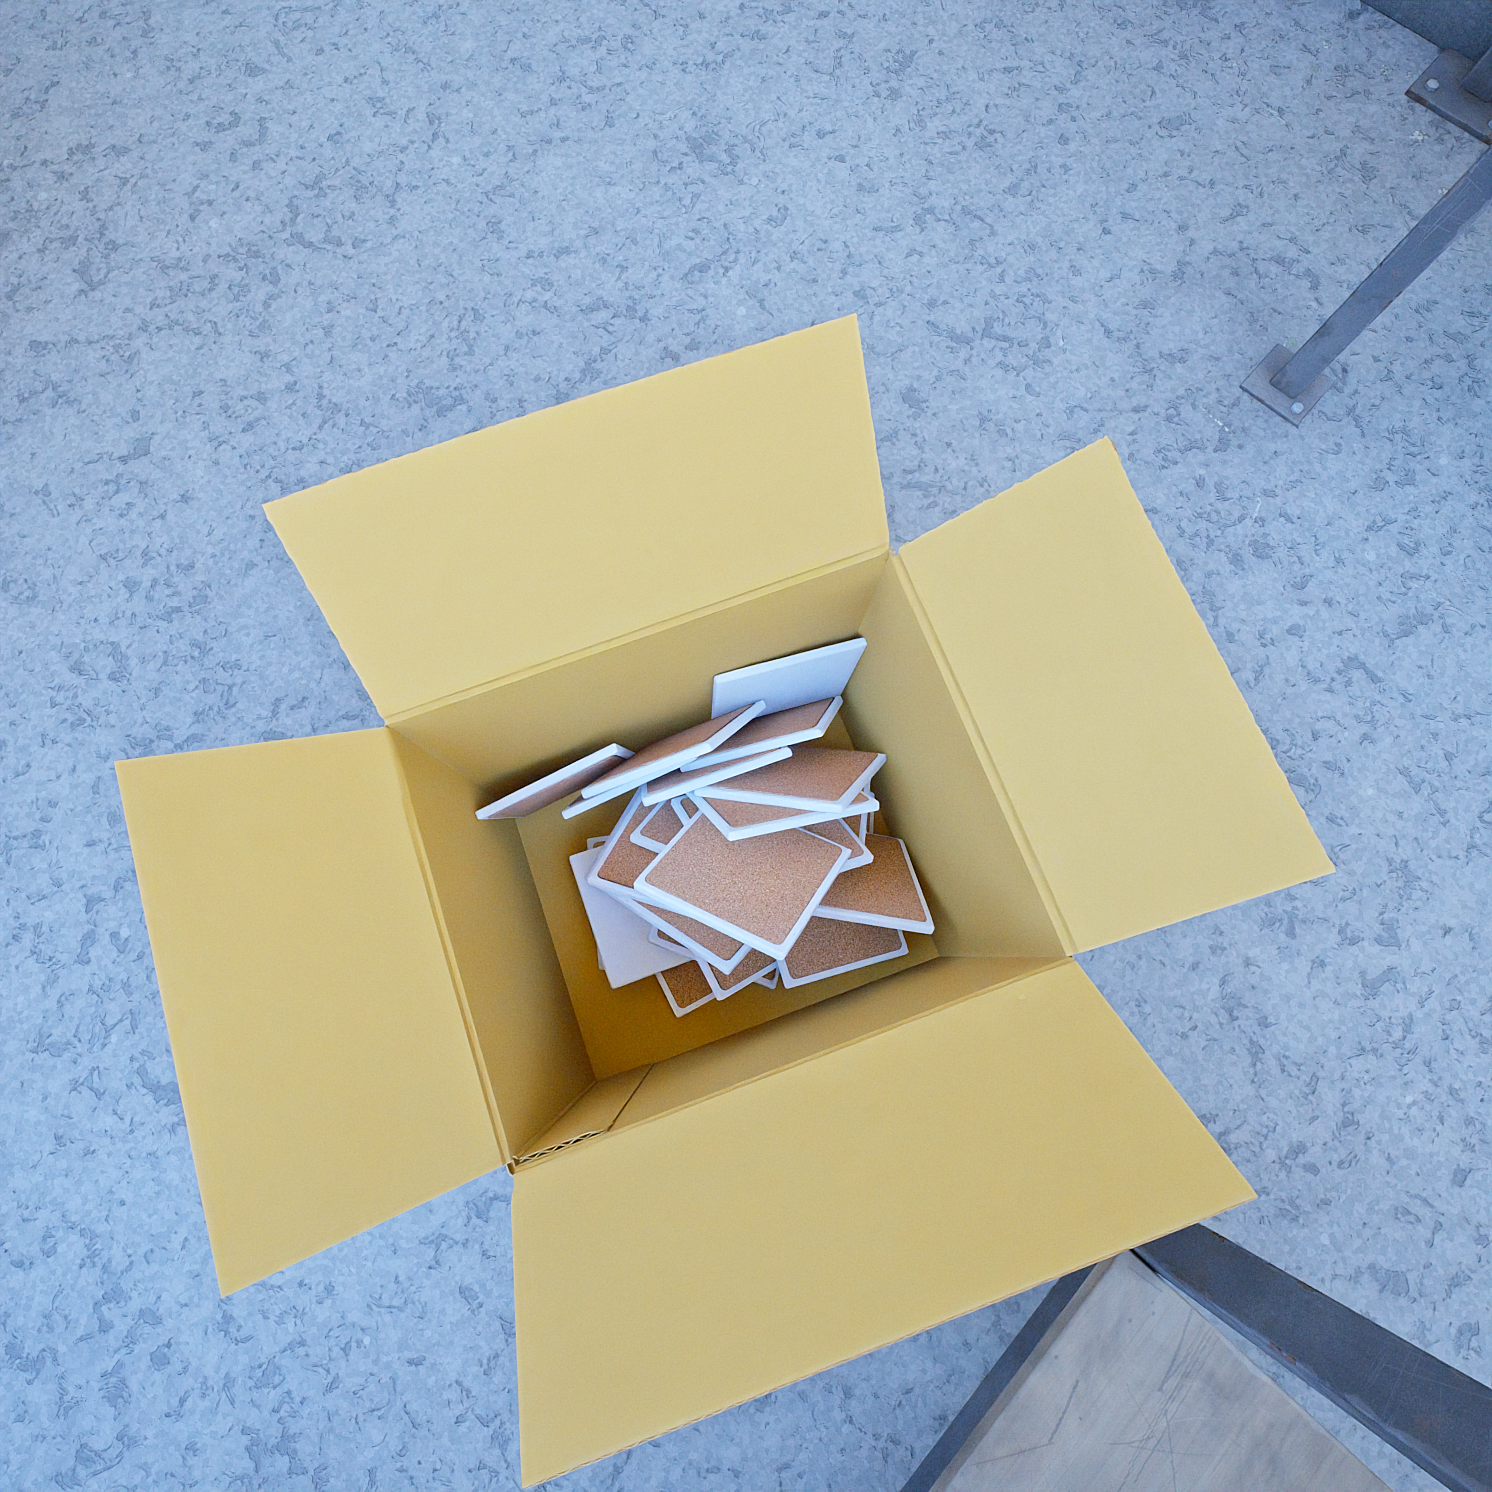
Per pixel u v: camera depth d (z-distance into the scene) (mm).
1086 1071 340
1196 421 727
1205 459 719
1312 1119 597
